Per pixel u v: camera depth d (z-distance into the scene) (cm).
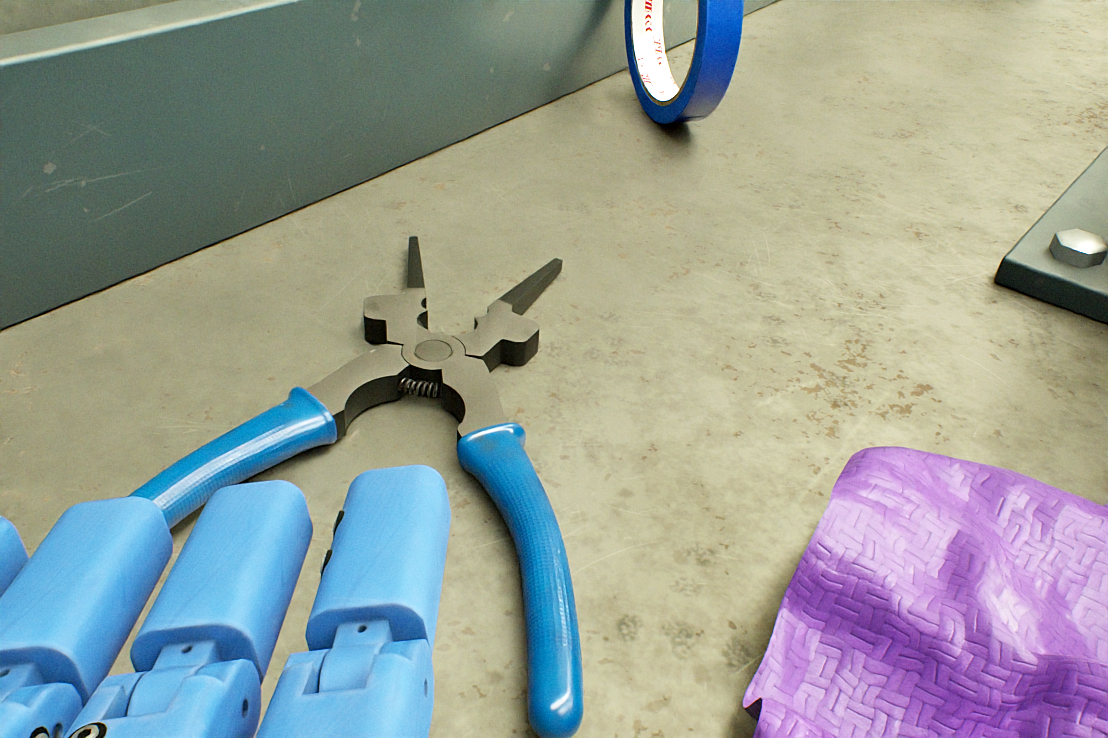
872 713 21.2
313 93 37.2
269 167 37.0
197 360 31.0
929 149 47.8
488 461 26.5
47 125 30.0
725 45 42.7
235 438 26.4
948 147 48.1
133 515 13.3
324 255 36.5
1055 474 29.5
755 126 48.9
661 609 24.4
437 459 28.1
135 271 34.3
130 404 29.2
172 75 32.4
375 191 40.8
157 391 29.7
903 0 66.9
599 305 35.1
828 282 37.4
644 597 24.6
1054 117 51.7
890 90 53.7
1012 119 51.3
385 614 11.1
